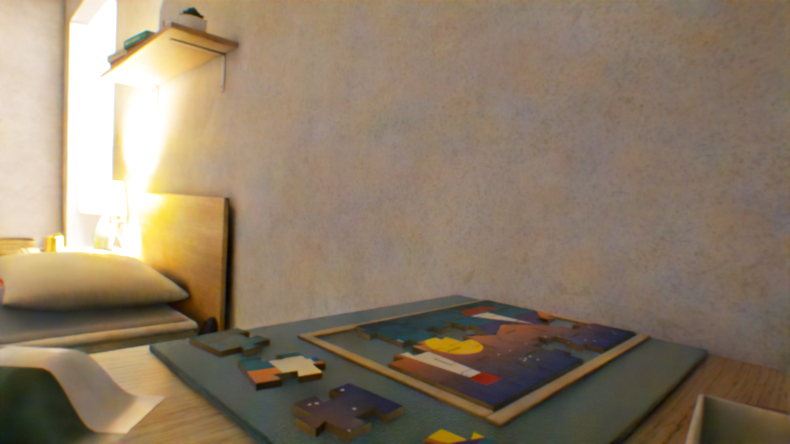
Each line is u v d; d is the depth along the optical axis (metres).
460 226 0.774
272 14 1.234
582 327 0.462
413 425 0.243
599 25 0.606
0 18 3.411
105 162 3.990
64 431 0.173
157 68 1.665
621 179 0.587
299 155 1.134
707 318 0.519
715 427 0.232
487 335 0.412
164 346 0.341
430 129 0.822
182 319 1.413
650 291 0.562
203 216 1.482
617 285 0.590
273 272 1.227
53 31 3.648
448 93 0.792
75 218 3.664
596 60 0.609
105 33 3.904
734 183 0.501
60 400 0.178
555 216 0.651
